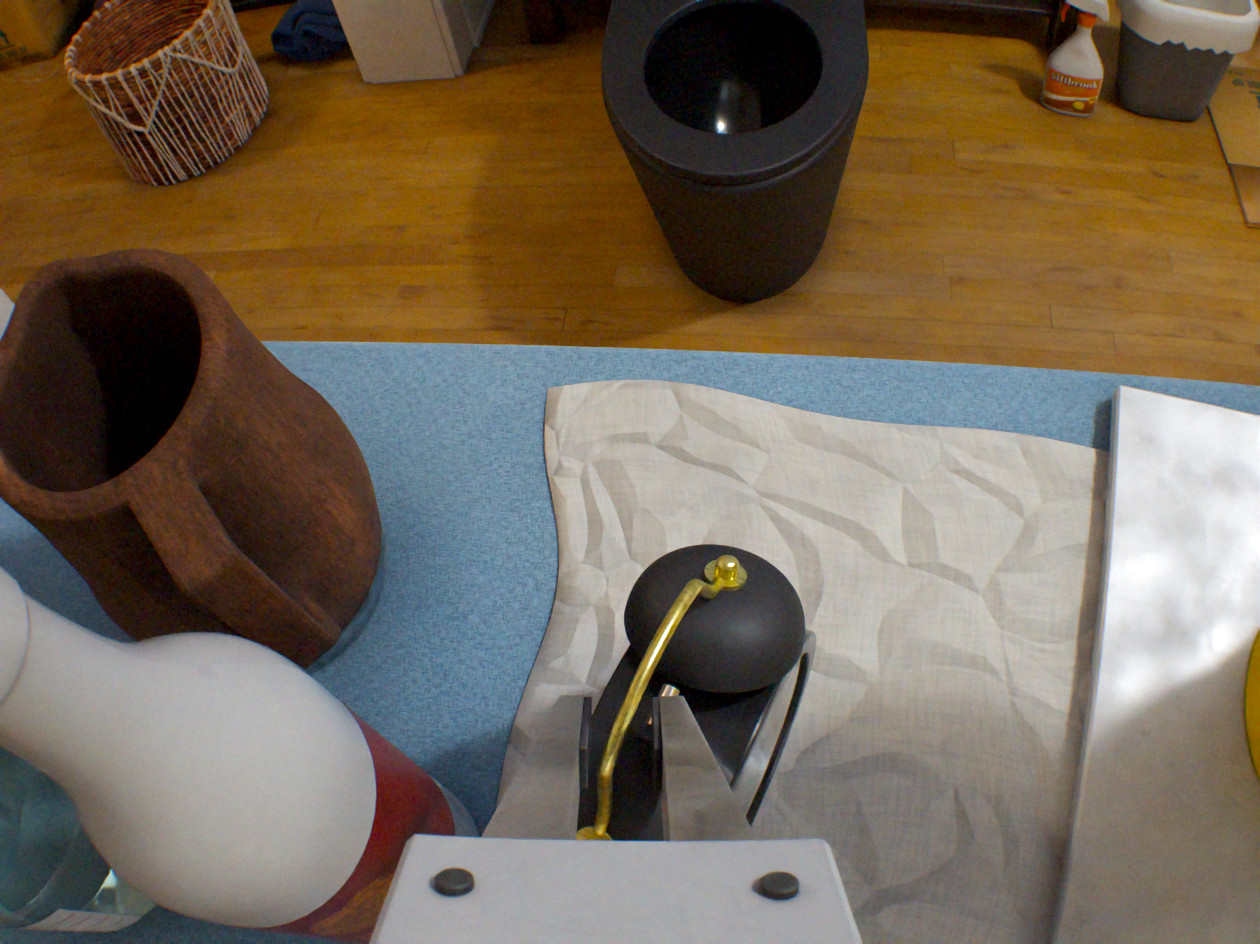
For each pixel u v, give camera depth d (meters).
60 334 0.356
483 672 0.444
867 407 0.487
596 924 0.143
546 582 0.461
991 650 0.425
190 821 0.221
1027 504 0.454
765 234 1.346
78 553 0.327
